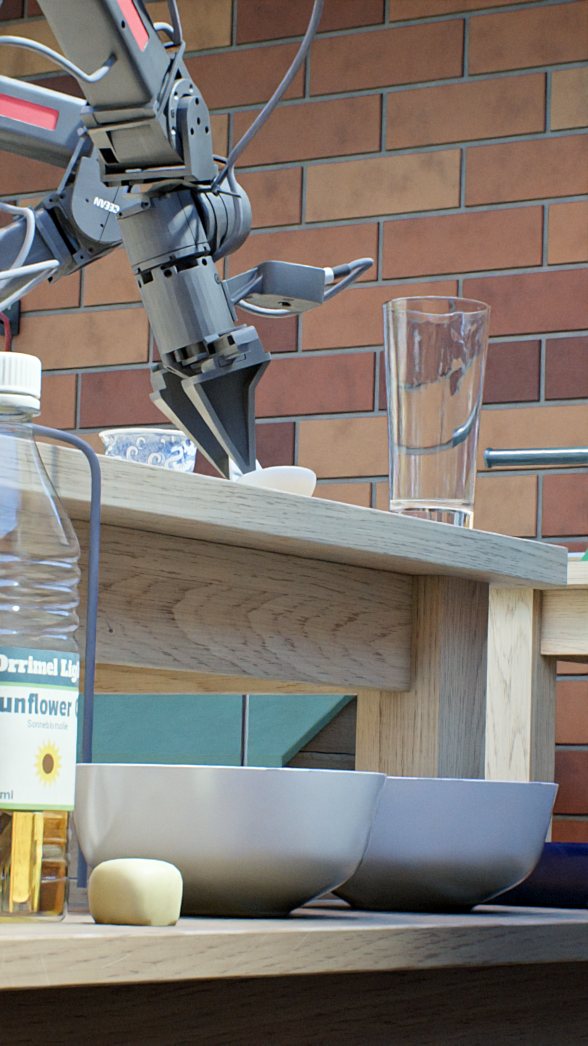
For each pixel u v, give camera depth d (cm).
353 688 209.9
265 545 193.6
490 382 453.8
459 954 149.3
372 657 208.4
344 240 471.4
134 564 184.8
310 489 200.0
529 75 455.4
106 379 495.4
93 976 123.5
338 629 204.7
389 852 163.5
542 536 446.2
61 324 501.9
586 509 442.3
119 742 394.1
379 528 197.5
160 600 187.0
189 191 206.6
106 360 495.8
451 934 148.6
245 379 205.7
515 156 455.3
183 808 145.2
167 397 209.4
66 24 197.5
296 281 208.1
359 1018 146.9
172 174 204.4
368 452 464.9
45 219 231.9
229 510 182.6
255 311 213.2
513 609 384.2
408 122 466.9
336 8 476.8
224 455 209.7
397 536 199.4
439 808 163.0
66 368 500.6
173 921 134.4
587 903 182.5
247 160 483.6
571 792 438.9
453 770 212.7
